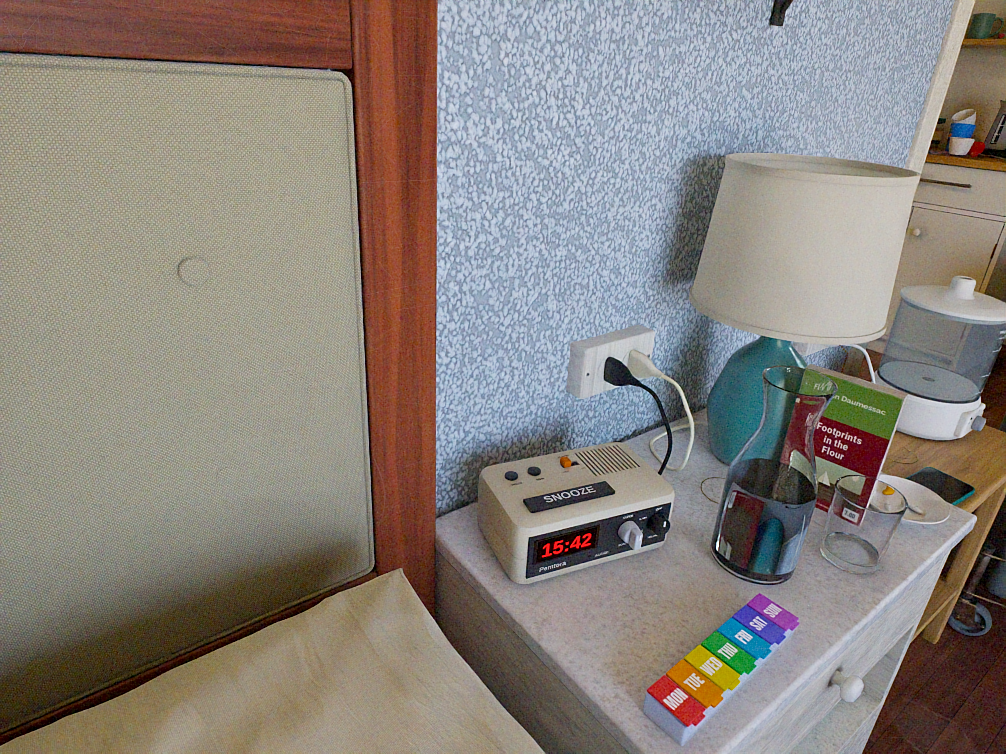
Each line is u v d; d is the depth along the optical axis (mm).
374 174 530
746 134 883
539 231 718
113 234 433
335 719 395
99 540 499
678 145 805
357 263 553
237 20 433
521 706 673
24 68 377
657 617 638
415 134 539
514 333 752
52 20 376
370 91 503
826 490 804
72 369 447
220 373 507
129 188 428
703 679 544
